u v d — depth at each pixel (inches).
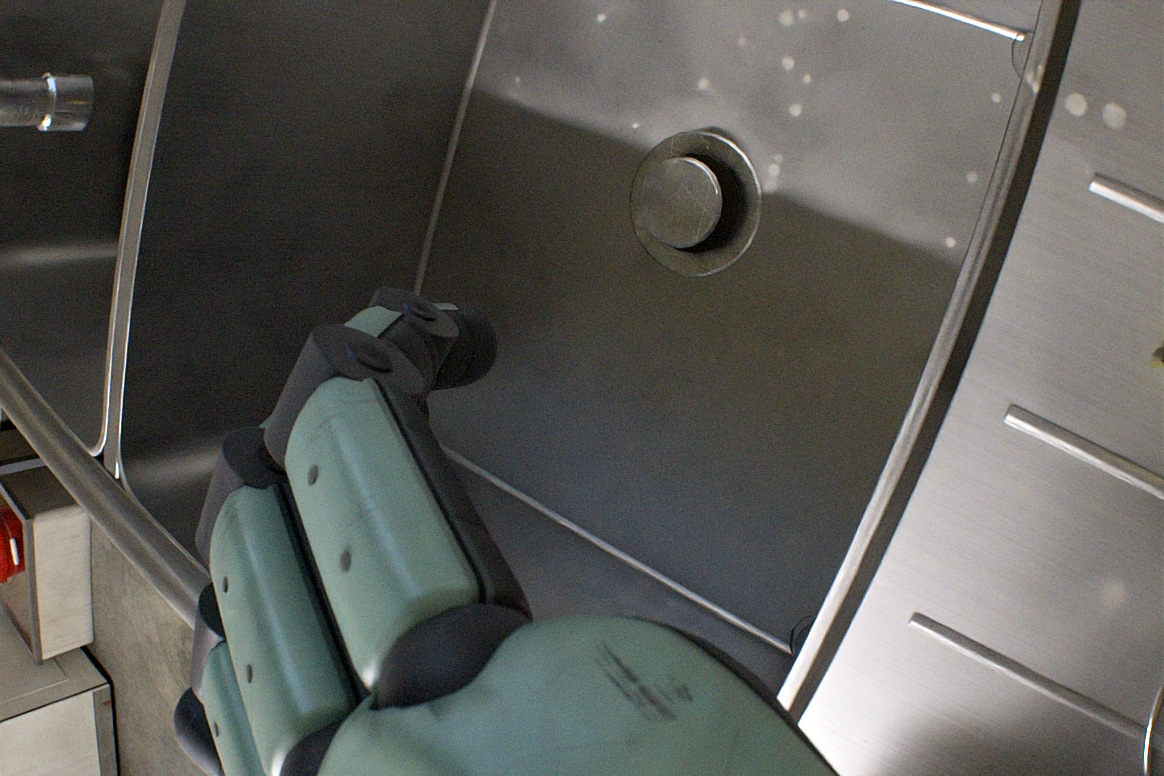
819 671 15.64
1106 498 11.13
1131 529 10.94
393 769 2.54
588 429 30.78
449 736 2.50
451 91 31.11
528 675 2.59
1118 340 10.80
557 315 30.84
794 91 25.20
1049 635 11.77
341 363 3.96
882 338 24.88
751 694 2.66
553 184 30.21
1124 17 9.97
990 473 12.08
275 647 3.44
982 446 12.10
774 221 26.19
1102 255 10.77
